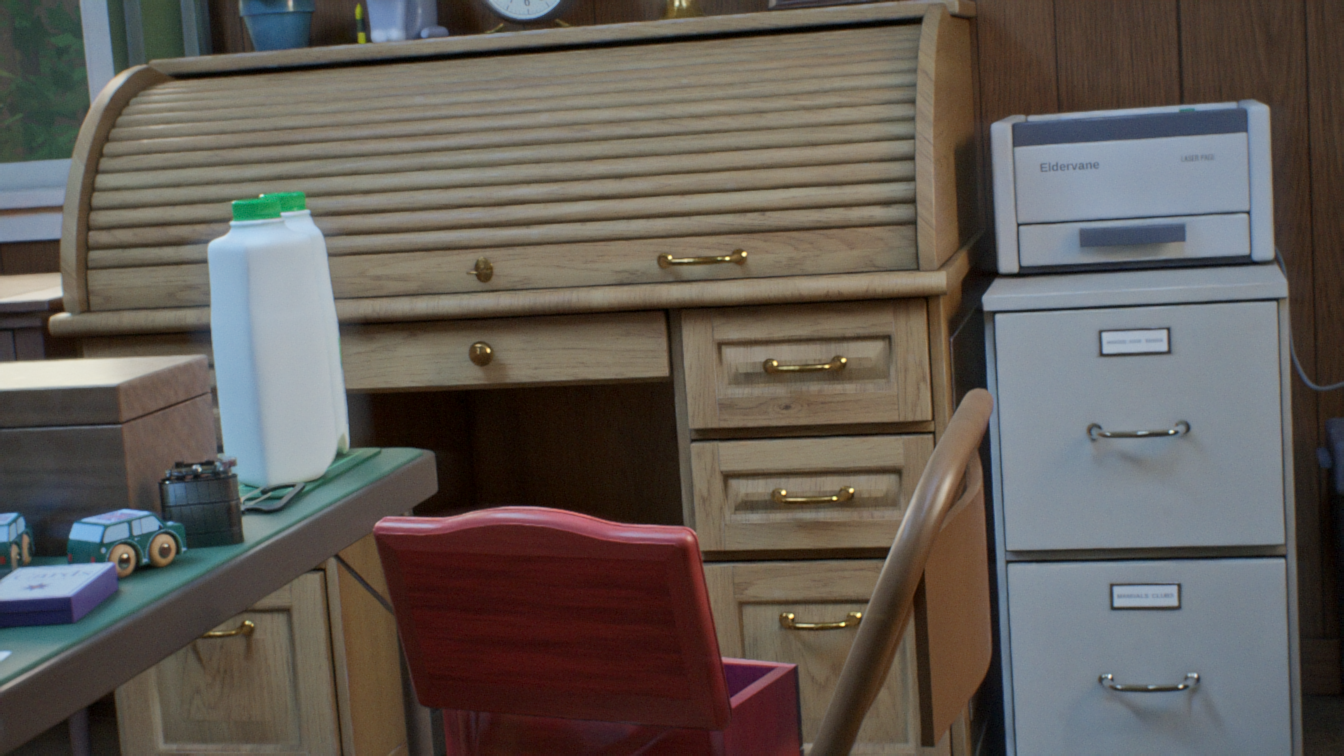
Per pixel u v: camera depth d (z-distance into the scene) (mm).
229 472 1558
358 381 2925
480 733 1501
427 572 1442
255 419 1748
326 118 3017
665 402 3501
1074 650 2808
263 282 1739
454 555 1425
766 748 1472
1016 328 2762
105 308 3010
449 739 1514
